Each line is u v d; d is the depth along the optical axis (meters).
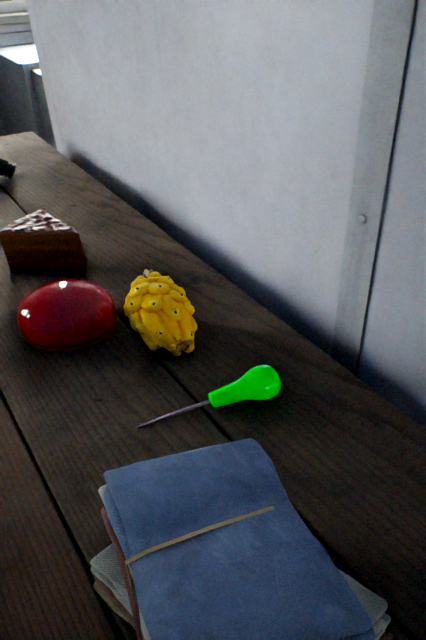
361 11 0.493
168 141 0.893
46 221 0.761
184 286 0.737
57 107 1.305
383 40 0.481
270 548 0.333
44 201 0.979
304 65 0.576
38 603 0.393
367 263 0.599
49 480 0.481
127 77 0.935
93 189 1.020
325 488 0.469
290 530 0.347
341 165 0.583
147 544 0.346
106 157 1.152
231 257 0.855
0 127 2.242
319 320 0.718
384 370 0.644
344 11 0.508
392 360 0.626
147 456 0.501
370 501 0.457
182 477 0.380
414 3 0.444
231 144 0.743
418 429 0.521
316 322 0.725
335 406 0.548
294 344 0.631
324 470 0.484
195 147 0.827
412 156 0.503
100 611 0.388
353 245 0.607
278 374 0.589
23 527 0.444
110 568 0.370
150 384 0.580
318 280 0.689
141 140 0.978
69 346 0.622
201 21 0.700
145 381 0.584
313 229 0.661
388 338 0.618
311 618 0.298
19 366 0.609
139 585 0.321
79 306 0.621
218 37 0.682
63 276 0.765
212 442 0.513
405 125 0.497
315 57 0.559
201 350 0.625
